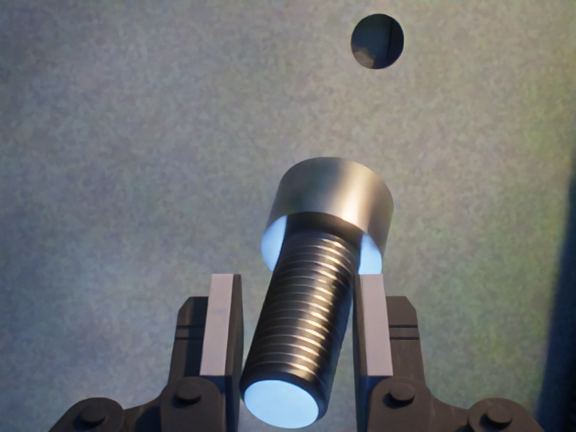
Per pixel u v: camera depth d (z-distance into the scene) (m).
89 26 0.376
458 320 0.431
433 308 0.428
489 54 0.411
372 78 0.403
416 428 0.219
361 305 0.252
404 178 0.414
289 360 0.246
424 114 0.410
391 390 0.225
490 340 0.436
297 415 0.249
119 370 0.403
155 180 0.392
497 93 0.415
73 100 0.380
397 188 0.414
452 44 0.407
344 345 0.422
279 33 0.391
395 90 0.406
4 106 0.375
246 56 0.390
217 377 0.234
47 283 0.391
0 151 0.377
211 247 0.402
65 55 0.376
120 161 0.388
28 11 0.370
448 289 0.427
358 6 0.396
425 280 0.424
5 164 0.379
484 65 0.412
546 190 0.428
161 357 0.406
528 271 0.434
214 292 0.257
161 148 0.390
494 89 0.415
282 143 0.400
